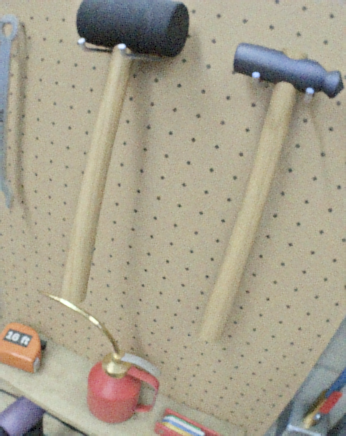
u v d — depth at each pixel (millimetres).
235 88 331
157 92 363
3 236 551
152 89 363
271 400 468
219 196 382
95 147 336
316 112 310
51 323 590
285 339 419
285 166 342
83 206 352
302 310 394
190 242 418
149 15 279
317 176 333
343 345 457
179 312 466
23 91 427
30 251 536
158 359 519
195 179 385
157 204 415
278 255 381
